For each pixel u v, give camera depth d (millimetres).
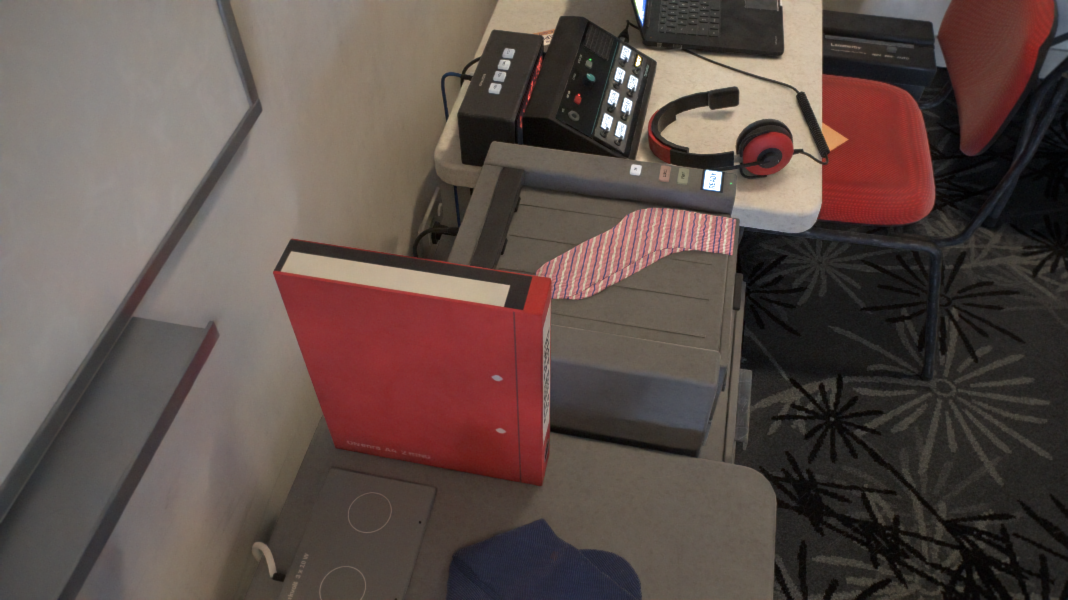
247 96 816
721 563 950
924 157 1780
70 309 617
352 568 935
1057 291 2160
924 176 1742
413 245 1428
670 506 992
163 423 619
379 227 1294
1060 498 1806
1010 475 1840
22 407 584
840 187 1713
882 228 2298
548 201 1213
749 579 938
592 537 969
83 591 708
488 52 1369
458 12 1534
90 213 622
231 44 773
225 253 851
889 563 1718
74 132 593
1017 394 1968
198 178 756
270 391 1004
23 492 590
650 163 1218
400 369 878
